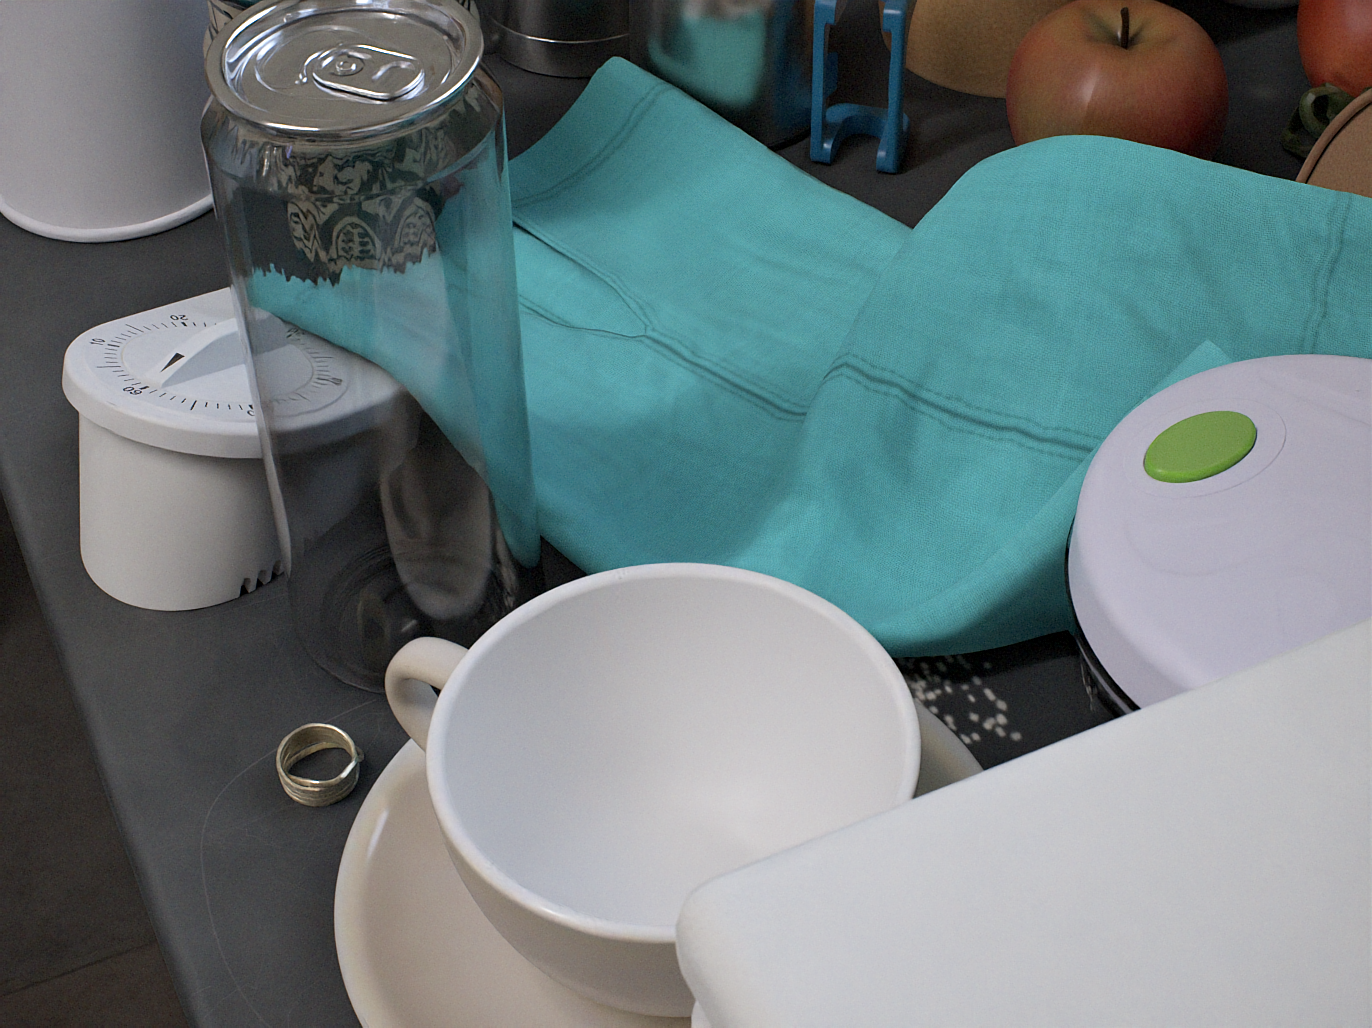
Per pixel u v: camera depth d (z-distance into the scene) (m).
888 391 0.629
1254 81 0.796
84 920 1.638
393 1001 0.499
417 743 0.535
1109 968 0.333
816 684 0.528
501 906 0.465
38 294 0.711
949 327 0.637
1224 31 0.820
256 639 0.604
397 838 0.534
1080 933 0.337
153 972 1.606
